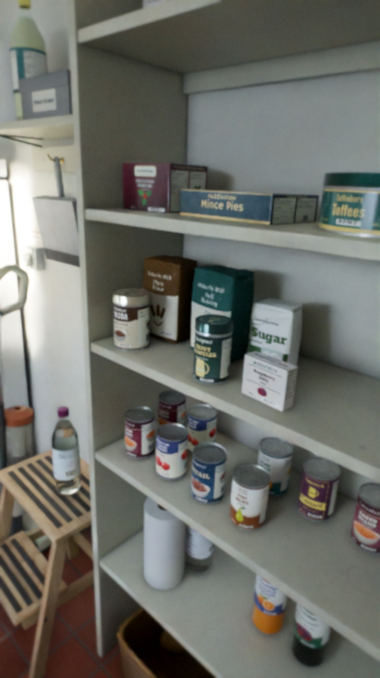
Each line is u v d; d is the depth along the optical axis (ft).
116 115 3.023
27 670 4.382
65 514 4.145
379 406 2.541
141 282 3.590
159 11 2.229
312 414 2.422
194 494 3.165
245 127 3.181
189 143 3.557
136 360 3.051
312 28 2.281
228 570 4.026
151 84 3.170
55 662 4.464
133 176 3.016
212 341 2.633
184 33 2.436
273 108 3.003
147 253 3.557
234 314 2.925
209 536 2.903
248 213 2.425
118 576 3.921
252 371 2.543
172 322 3.327
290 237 2.015
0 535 4.806
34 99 3.778
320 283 3.056
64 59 4.381
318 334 3.155
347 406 2.526
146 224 2.644
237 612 3.635
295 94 2.878
